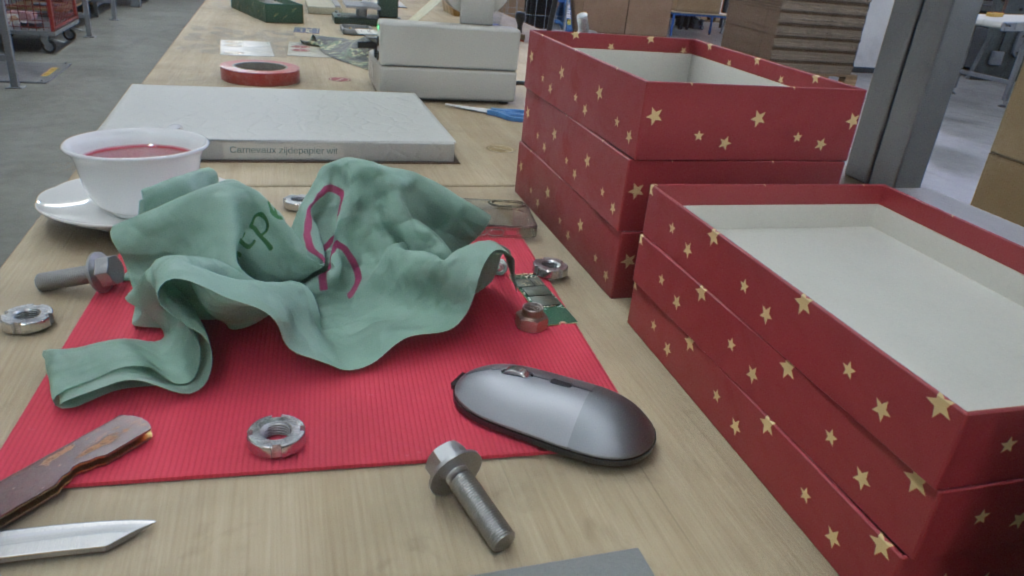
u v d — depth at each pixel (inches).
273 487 13.22
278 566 11.63
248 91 37.81
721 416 15.83
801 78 23.33
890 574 11.39
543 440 14.55
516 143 36.60
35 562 11.29
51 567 11.24
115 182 21.54
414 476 13.81
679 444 15.44
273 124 32.38
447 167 31.88
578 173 23.29
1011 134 87.87
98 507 12.42
